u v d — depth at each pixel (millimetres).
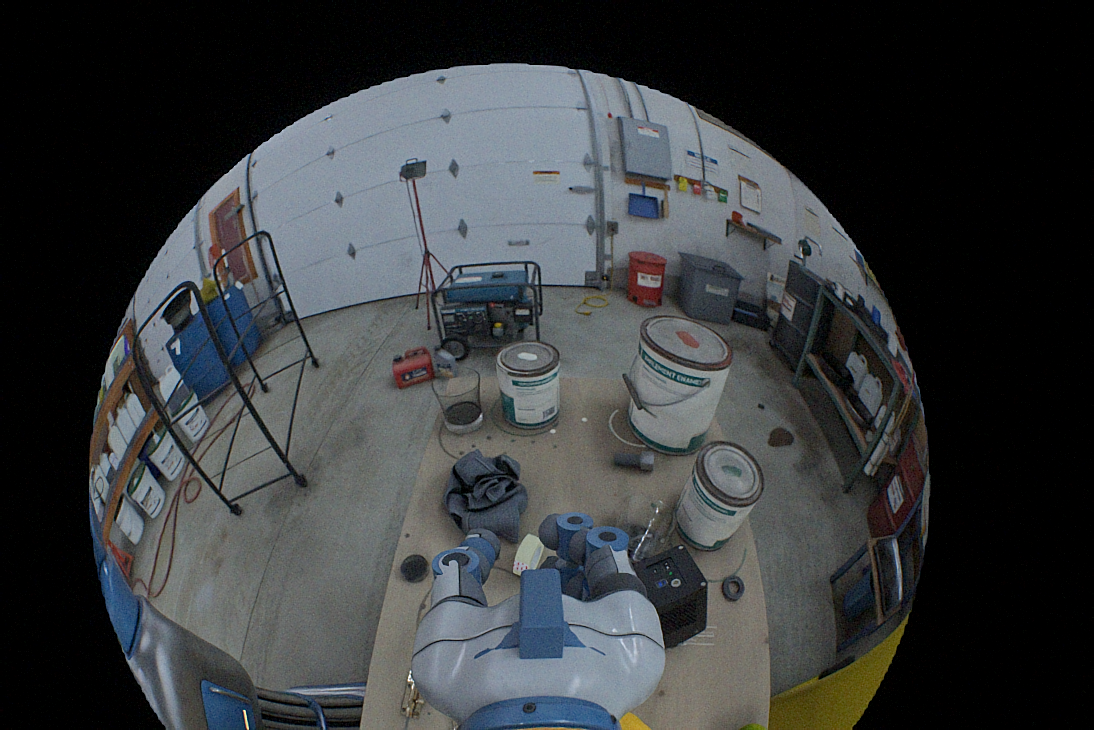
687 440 557
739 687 343
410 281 2785
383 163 1767
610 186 1910
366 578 1300
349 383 2113
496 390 728
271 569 1340
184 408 1820
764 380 1851
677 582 354
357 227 2293
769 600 1064
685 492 466
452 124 1479
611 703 106
